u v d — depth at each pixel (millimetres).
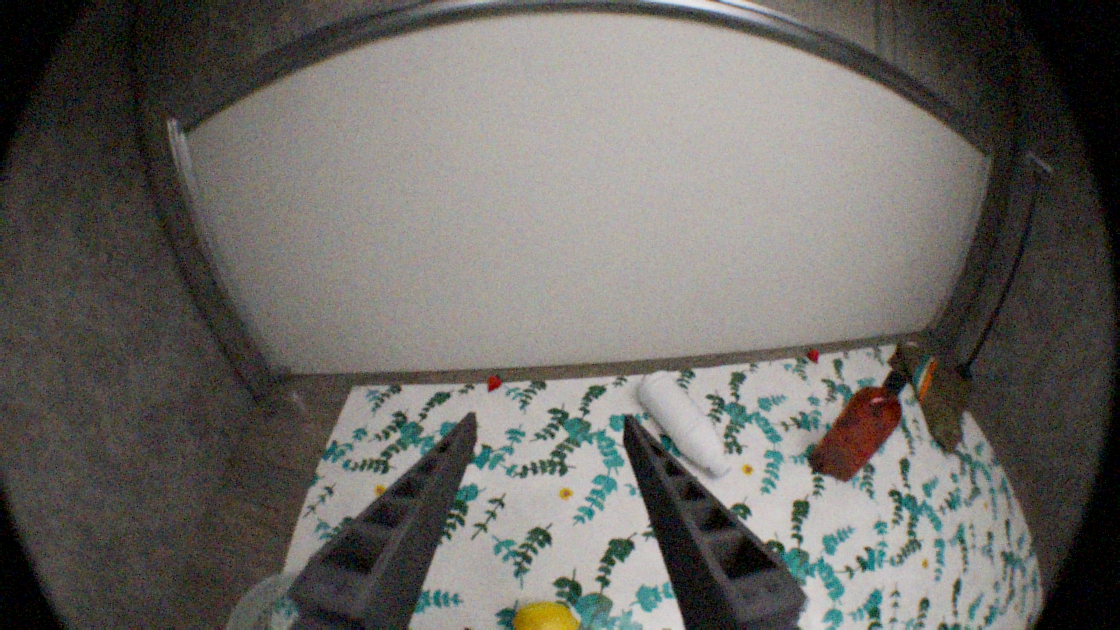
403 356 659
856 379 567
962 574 165
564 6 317
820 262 543
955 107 352
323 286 555
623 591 343
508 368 681
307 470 487
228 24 308
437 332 625
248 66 281
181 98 371
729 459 478
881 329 653
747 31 317
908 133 354
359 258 527
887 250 516
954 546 215
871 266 542
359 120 393
